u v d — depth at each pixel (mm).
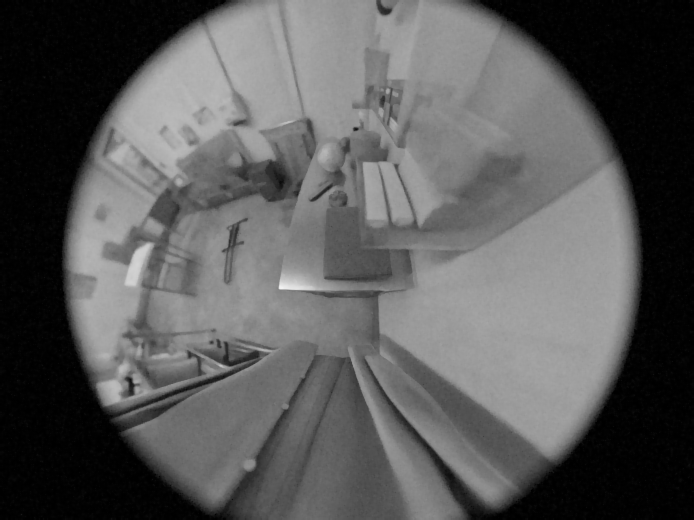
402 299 496
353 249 409
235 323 1123
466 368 144
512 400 52
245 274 1328
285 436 86
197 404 64
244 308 1189
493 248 126
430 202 128
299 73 477
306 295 1252
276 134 953
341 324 1157
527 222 74
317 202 560
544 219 54
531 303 70
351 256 401
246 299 1225
